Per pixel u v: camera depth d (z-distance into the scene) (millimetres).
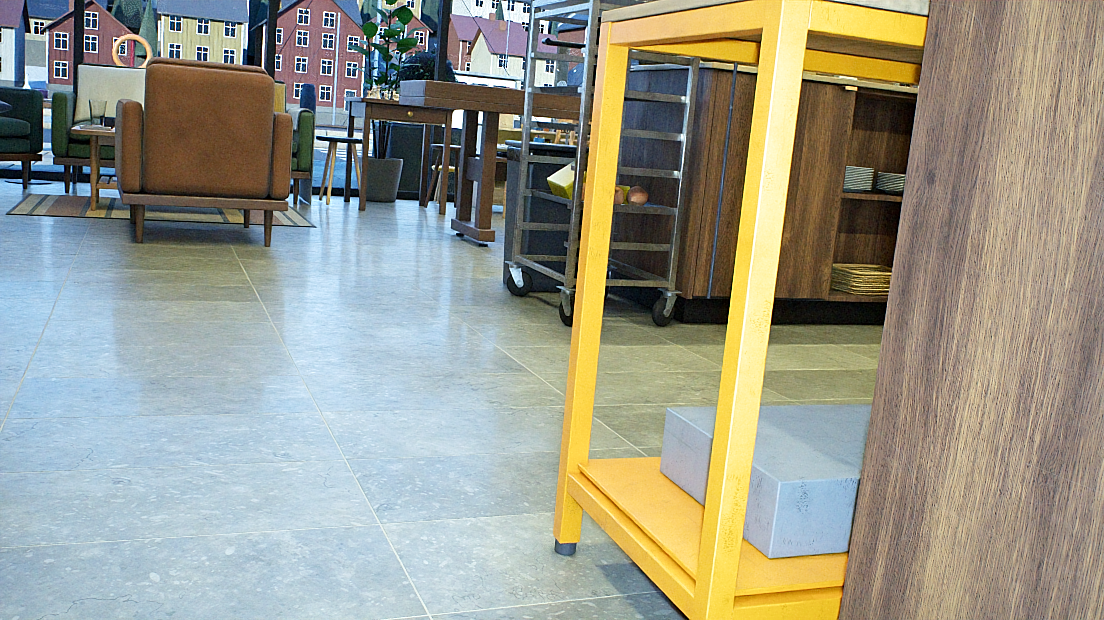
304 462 1826
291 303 3265
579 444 1498
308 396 2242
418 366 2597
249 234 4843
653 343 3146
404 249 4798
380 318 3155
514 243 3744
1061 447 781
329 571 1406
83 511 1526
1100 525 747
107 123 5391
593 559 1524
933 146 916
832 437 1398
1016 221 826
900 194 3830
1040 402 801
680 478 1431
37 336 2549
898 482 952
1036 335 806
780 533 1210
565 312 3284
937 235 910
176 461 1772
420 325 3104
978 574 858
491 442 2037
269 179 4395
